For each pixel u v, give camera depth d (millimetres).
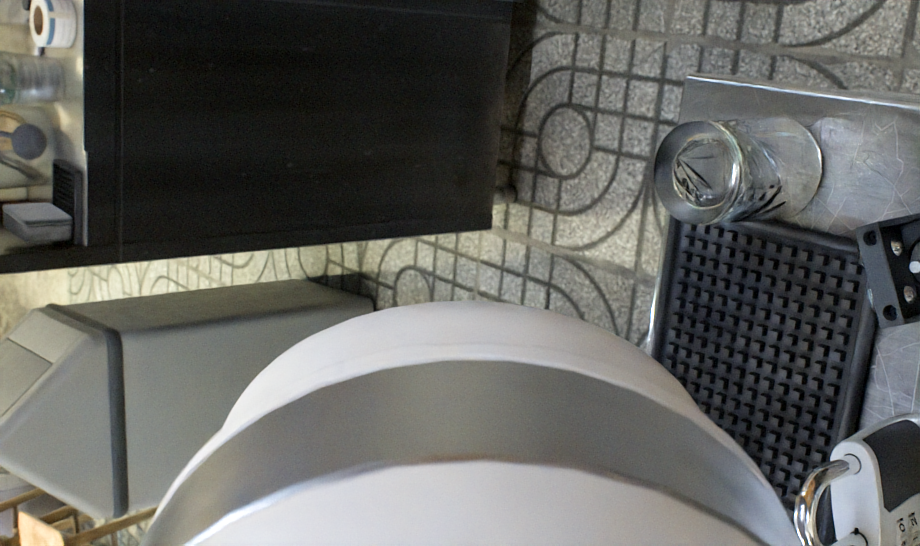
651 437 95
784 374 508
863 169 475
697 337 548
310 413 99
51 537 2942
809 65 1503
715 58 1623
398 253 2297
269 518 83
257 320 2175
